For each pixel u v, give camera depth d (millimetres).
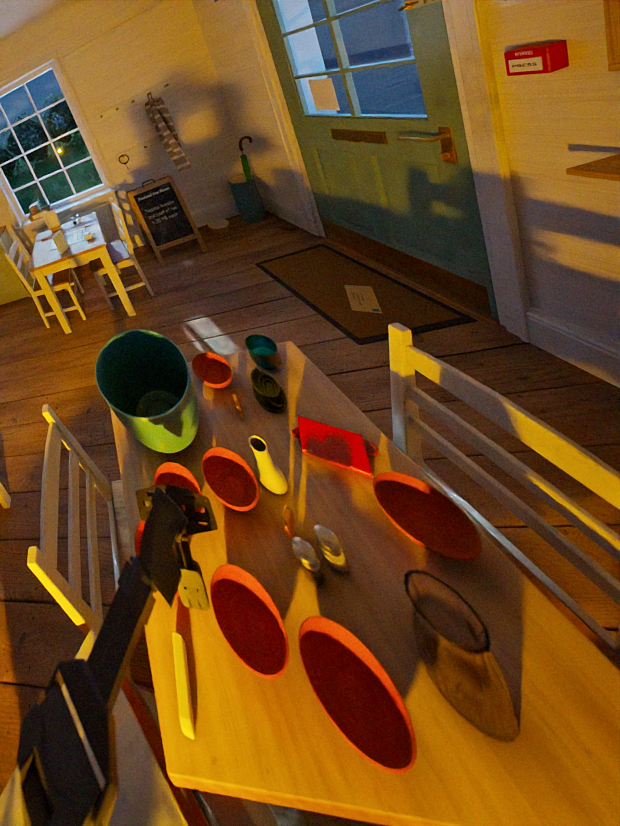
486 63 948
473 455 987
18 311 3061
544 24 820
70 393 1899
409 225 1460
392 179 1442
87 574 1140
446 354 1244
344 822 635
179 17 2485
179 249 2764
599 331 975
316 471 660
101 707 364
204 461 731
